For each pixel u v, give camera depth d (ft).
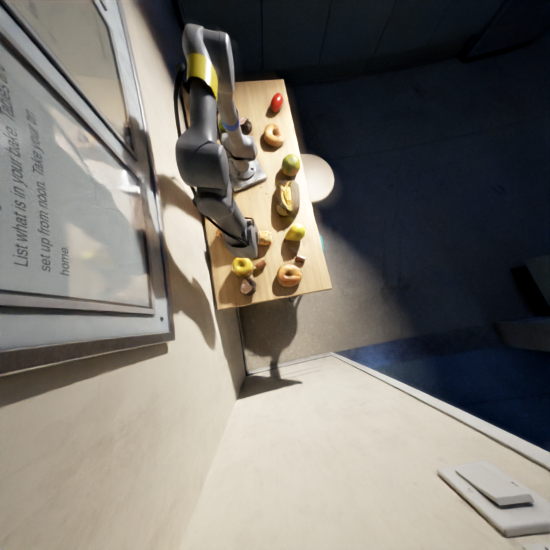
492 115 6.588
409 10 5.507
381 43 5.869
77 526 0.685
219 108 1.717
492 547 0.962
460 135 6.405
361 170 5.967
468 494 1.115
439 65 6.832
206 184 1.175
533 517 1.024
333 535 1.049
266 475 1.462
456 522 1.042
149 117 1.742
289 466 1.491
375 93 6.516
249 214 2.786
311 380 3.147
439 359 5.021
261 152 2.997
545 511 1.046
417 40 6.058
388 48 6.007
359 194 5.805
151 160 1.429
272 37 5.241
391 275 5.373
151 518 0.982
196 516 1.320
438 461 1.344
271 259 2.677
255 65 5.611
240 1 4.727
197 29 1.224
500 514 1.033
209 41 1.300
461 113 6.554
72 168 0.786
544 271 5.071
